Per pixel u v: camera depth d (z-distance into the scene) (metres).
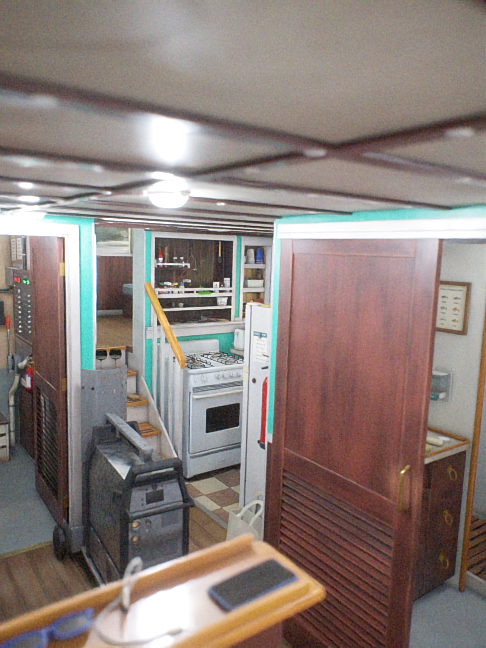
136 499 2.327
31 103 0.617
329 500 2.173
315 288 2.175
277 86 0.522
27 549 3.132
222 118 0.655
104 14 0.374
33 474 4.156
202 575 0.894
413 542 1.840
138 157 0.959
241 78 0.502
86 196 1.649
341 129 0.693
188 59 0.456
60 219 2.965
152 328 4.369
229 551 0.949
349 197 1.417
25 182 1.328
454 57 0.433
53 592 2.757
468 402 2.771
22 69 0.498
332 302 2.100
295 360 2.304
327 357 2.141
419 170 0.929
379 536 1.968
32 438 4.402
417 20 0.367
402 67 0.459
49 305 3.309
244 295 5.171
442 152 0.824
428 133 0.653
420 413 1.782
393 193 1.382
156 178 1.238
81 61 0.471
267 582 0.863
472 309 2.723
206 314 4.846
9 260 4.560
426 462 2.548
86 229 3.059
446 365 2.864
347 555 2.112
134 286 4.462
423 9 0.351
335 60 0.447
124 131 0.748
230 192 1.482
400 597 1.898
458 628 2.590
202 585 0.867
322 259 2.132
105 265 6.570
